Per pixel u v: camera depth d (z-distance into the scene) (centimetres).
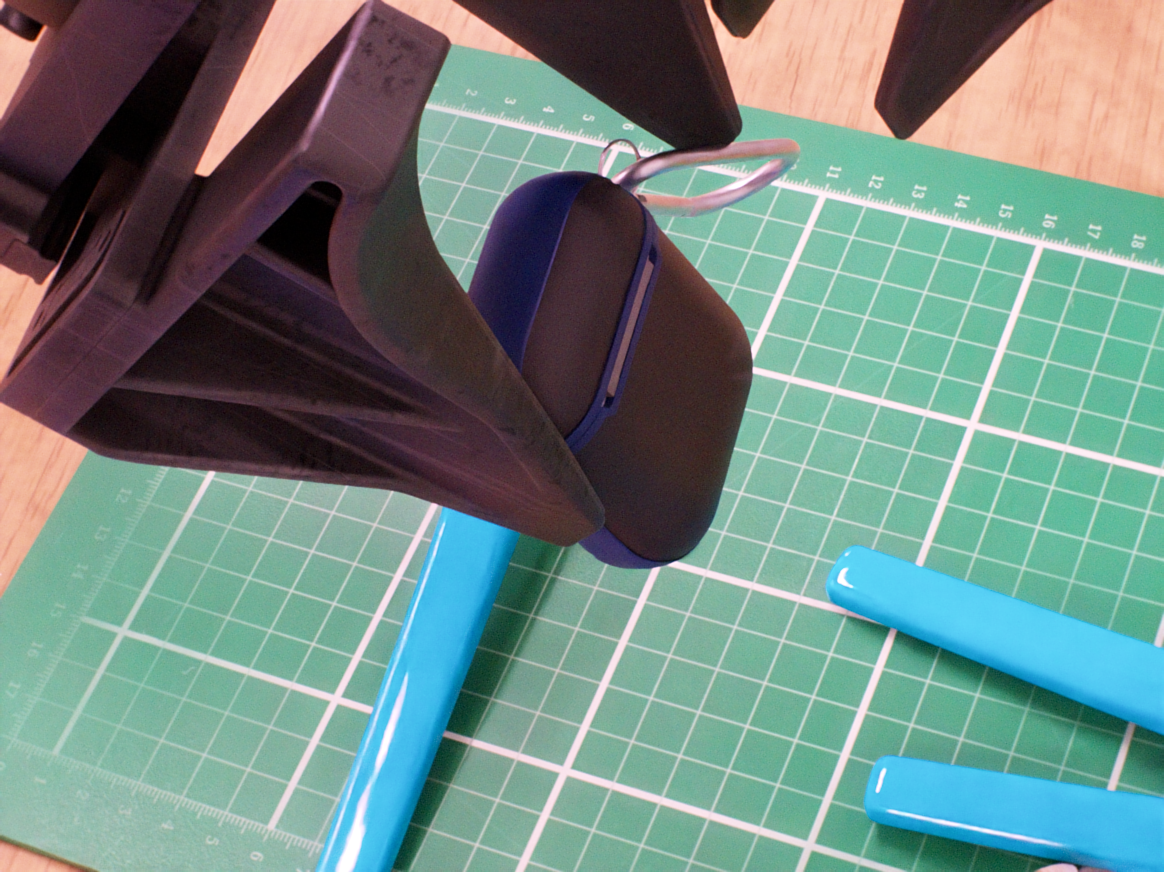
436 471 35.8
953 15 37.0
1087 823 45.3
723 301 39.3
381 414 33.7
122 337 30.6
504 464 35.0
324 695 50.5
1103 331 53.1
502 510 36.3
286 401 33.1
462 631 49.4
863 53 59.1
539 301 35.8
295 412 35.3
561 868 47.6
